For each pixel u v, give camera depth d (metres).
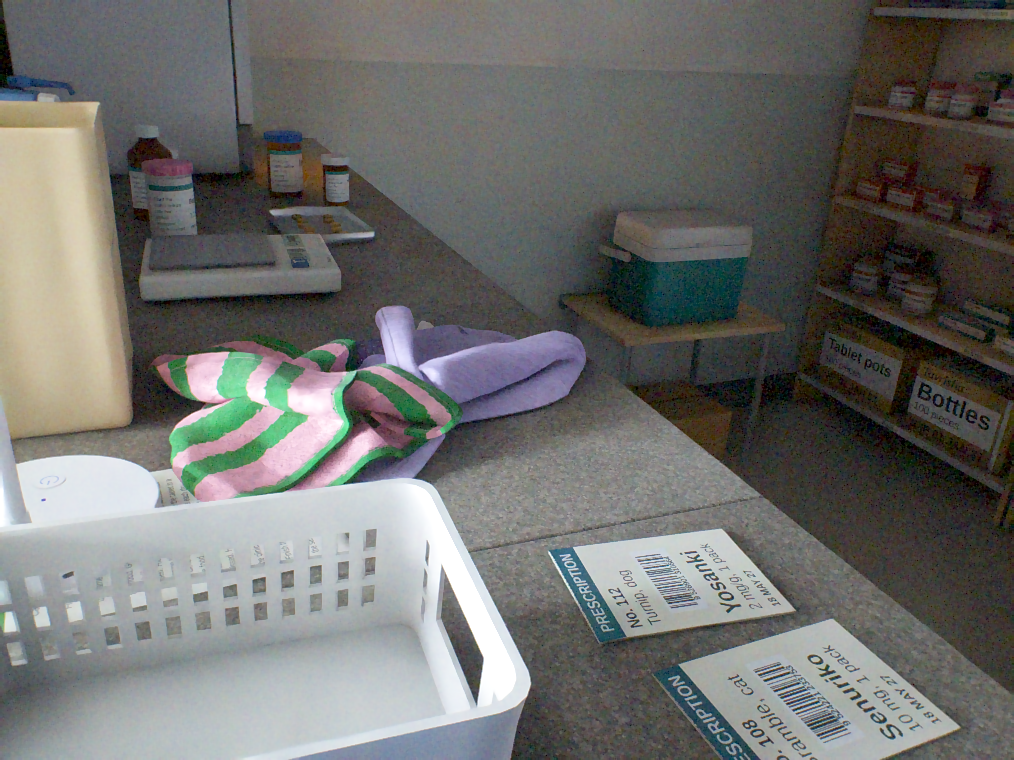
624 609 0.474
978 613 1.974
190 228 1.131
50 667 0.399
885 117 2.532
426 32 2.115
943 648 0.461
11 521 0.445
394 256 1.131
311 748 0.272
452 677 0.386
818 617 0.480
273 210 1.280
